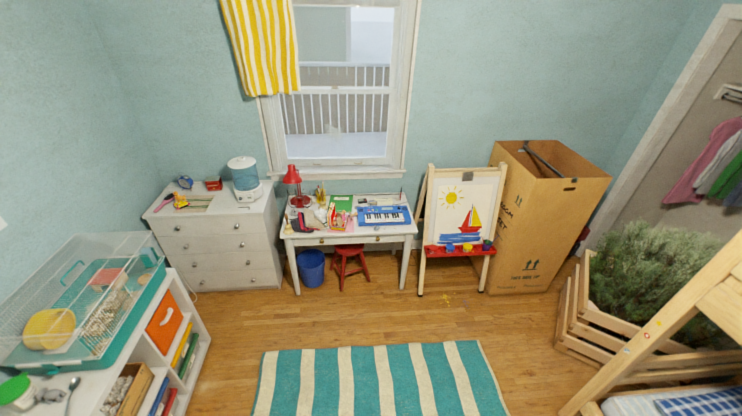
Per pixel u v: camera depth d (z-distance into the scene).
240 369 2.044
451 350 2.176
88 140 1.688
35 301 1.369
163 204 2.096
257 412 1.830
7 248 1.262
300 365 2.067
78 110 1.630
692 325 1.665
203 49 1.875
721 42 1.880
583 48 2.066
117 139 1.910
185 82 1.977
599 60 2.123
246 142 2.256
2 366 1.229
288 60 1.850
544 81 2.177
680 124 2.316
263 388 1.941
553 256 2.364
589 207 2.087
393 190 2.630
